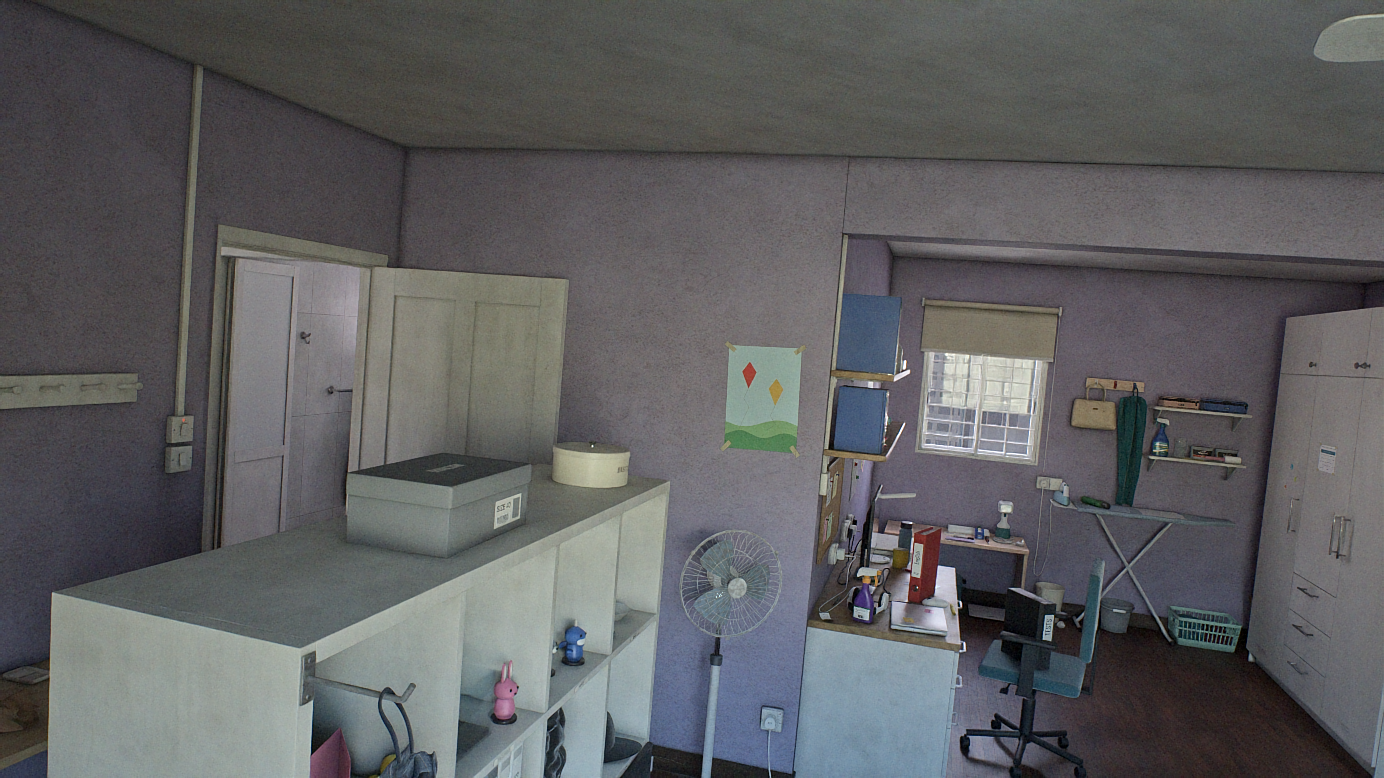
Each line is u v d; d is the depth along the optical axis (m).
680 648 3.684
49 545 2.503
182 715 1.054
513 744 1.582
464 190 3.903
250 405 4.600
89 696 1.096
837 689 3.534
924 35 2.060
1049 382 6.499
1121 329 6.350
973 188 3.303
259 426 4.680
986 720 4.497
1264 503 5.727
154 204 2.738
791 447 3.526
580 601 2.064
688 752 3.682
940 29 2.013
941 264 6.690
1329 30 1.240
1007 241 3.279
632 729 2.416
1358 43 1.259
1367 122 2.397
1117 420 6.376
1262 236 3.037
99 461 2.637
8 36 2.253
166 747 1.063
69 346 2.508
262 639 1.018
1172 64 2.099
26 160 2.334
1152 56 2.059
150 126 2.695
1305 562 5.014
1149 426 6.317
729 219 3.570
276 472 4.840
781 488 3.544
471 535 1.509
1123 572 6.225
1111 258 5.806
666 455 3.676
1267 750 4.367
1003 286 6.569
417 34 2.359
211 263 2.979
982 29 1.990
